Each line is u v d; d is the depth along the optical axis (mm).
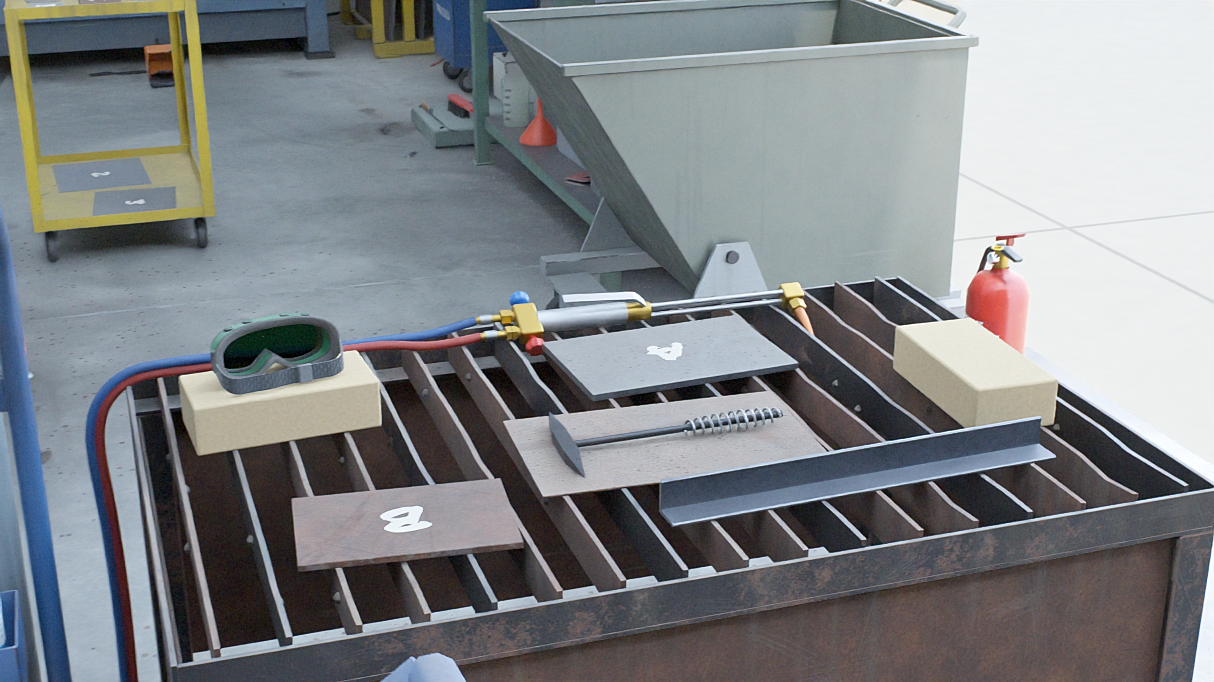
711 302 2447
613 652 1744
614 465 1963
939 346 2154
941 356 2121
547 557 2590
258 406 2002
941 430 2170
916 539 1812
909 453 1948
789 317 2437
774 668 1820
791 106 3779
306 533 1794
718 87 3704
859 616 1832
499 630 1677
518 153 5786
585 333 2467
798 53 3728
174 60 5813
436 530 1800
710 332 2353
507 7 7274
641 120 3673
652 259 4523
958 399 2071
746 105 3742
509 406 2476
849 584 1800
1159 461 2025
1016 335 3849
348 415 2052
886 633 1853
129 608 2315
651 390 2175
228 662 1592
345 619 1709
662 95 3668
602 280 4915
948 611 1871
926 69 3856
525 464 1969
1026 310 3848
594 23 4273
